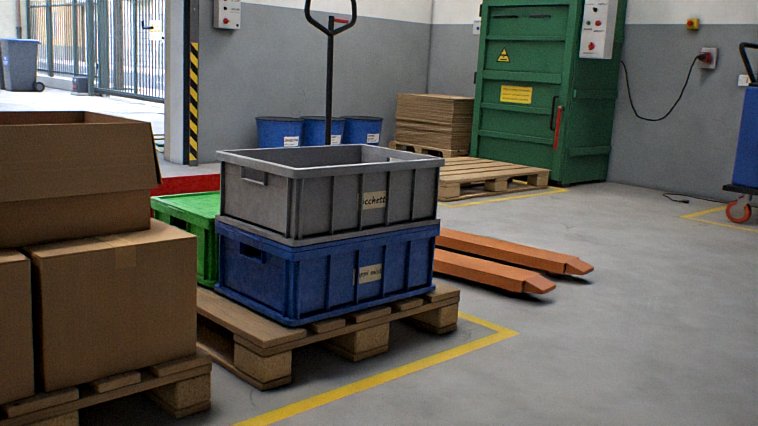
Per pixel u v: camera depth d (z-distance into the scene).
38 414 1.514
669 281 3.203
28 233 1.561
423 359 2.197
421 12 7.295
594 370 2.188
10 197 1.483
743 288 3.159
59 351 1.547
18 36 15.923
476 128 6.152
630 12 5.877
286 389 1.948
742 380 2.176
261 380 1.920
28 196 1.509
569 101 5.530
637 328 2.577
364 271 2.153
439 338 2.376
